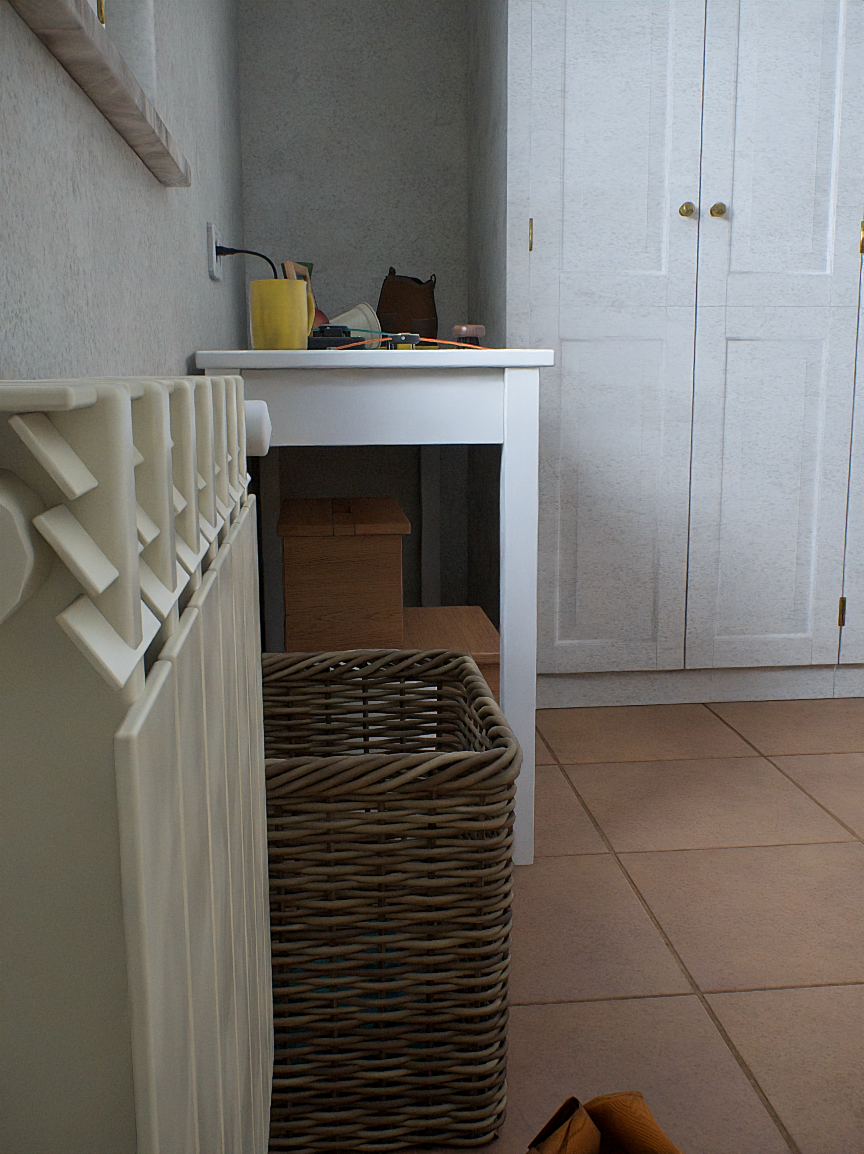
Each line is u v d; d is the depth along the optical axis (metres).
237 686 0.608
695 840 1.782
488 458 2.594
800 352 2.384
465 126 2.815
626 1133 0.985
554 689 2.471
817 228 2.342
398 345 2.076
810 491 2.442
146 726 0.296
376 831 1.003
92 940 0.316
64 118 0.800
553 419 2.352
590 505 2.392
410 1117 1.066
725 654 2.479
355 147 2.798
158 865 0.311
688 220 2.309
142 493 0.375
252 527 0.772
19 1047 0.319
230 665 0.566
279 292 1.549
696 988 1.360
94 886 0.313
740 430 2.398
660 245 2.320
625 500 2.398
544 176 2.265
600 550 2.411
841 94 2.296
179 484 0.454
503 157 2.295
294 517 1.976
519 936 1.483
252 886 0.689
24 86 0.690
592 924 1.514
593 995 1.342
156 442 0.373
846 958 1.422
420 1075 1.113
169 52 1.403
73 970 0.317
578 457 2.372
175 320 1.405
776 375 2.384
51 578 0.297
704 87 2.267
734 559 2.446
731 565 2.449
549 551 2.399
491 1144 1.084
